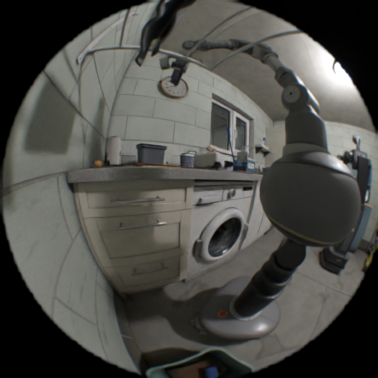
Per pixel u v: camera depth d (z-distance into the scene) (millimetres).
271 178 205
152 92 738
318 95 423
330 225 73
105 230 339
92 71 120
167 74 727
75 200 255
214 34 281
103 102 386
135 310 375
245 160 1042
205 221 637
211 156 593
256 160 1757
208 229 627
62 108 90
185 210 513
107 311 166
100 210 320
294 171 146
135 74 578
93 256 315
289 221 149
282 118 1658
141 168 341
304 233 120
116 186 341
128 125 736
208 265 786
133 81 603
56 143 120
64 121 125
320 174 97
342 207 56
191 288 667
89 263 253
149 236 455
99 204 321
